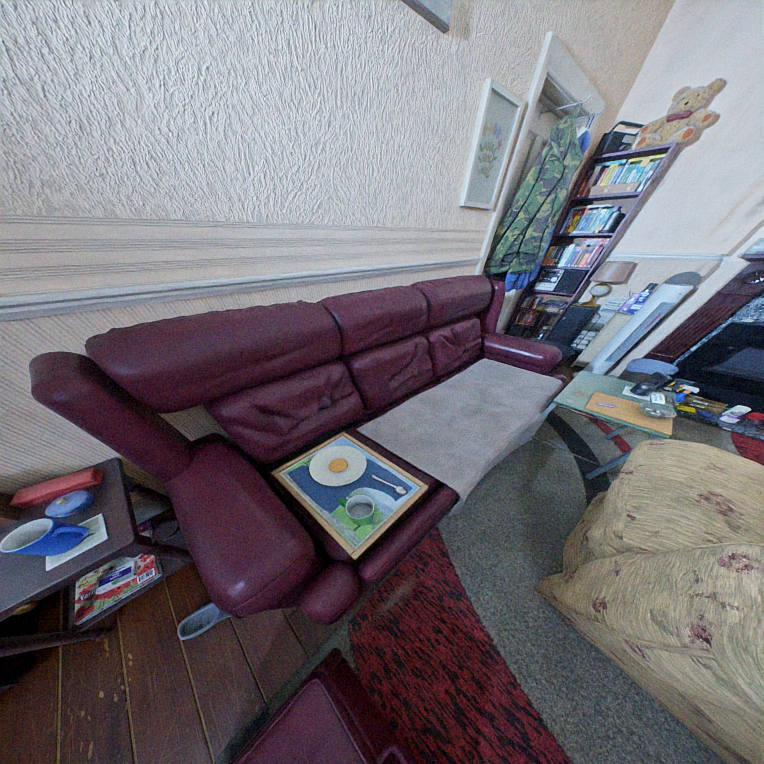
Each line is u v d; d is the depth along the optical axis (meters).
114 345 0.521
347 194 0.820
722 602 0.320
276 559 0.507
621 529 0.639
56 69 0.405
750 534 0.543
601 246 1.965
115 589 0.763
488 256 1.682
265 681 0.691
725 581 0.338
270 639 0.764
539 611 0.813
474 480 0.842
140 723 0.633
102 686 0.686
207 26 0.470
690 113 1.375
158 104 0.487
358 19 0.595
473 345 1.509
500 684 0.681
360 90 0.678
